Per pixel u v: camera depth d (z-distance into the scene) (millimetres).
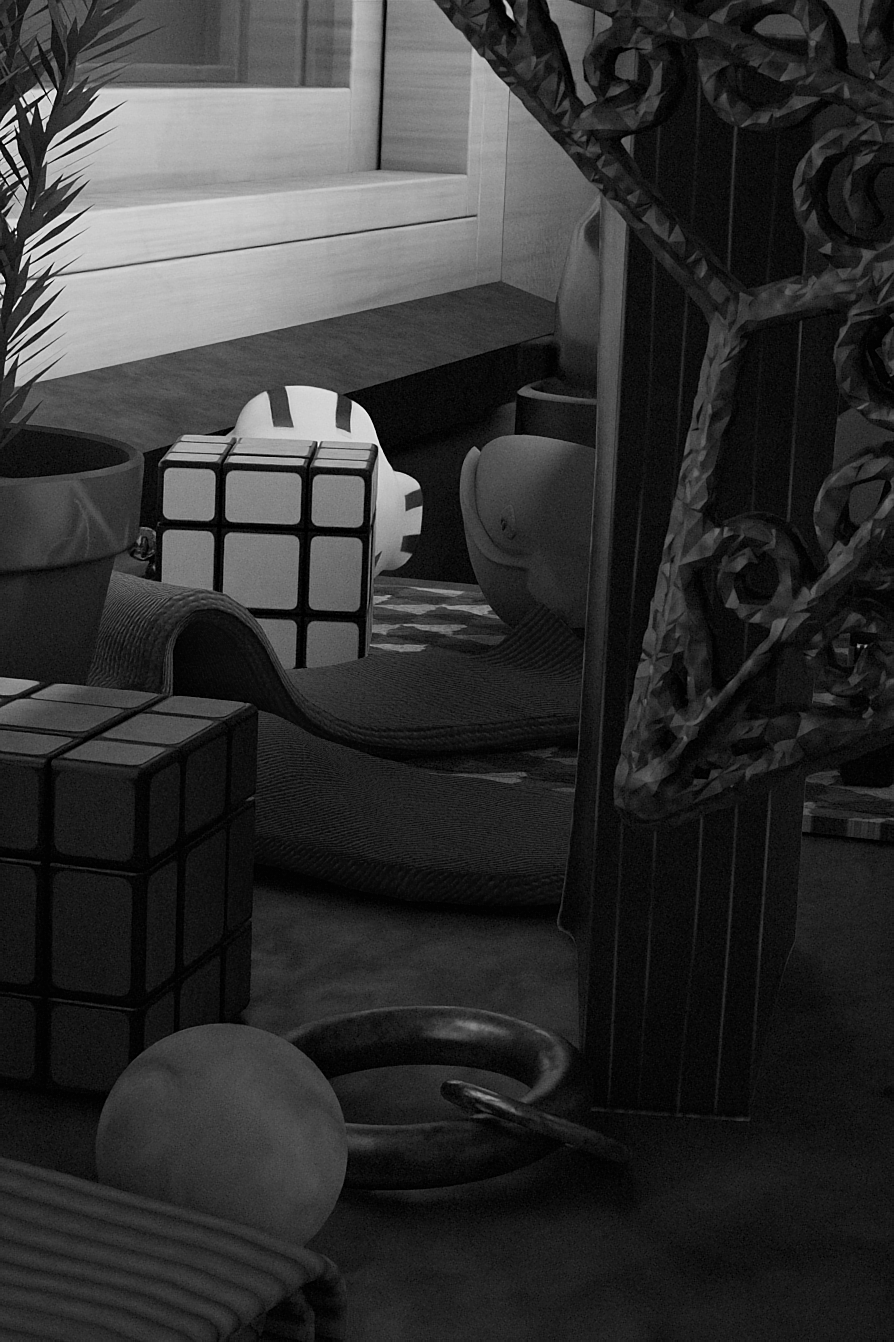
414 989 579
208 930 532
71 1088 510
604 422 599
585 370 1181
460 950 605
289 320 1220
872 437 833
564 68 373
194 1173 422
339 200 1264
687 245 369
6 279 639
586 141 370
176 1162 423
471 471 892
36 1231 392
